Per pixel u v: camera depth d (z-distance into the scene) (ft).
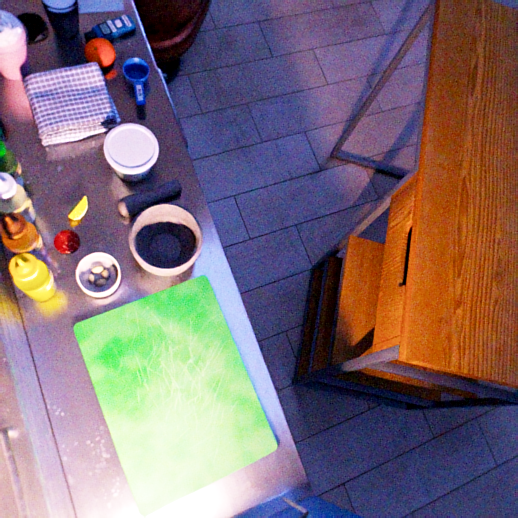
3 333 2.767
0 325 2.758
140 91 4.037
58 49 4.132
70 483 3.284
